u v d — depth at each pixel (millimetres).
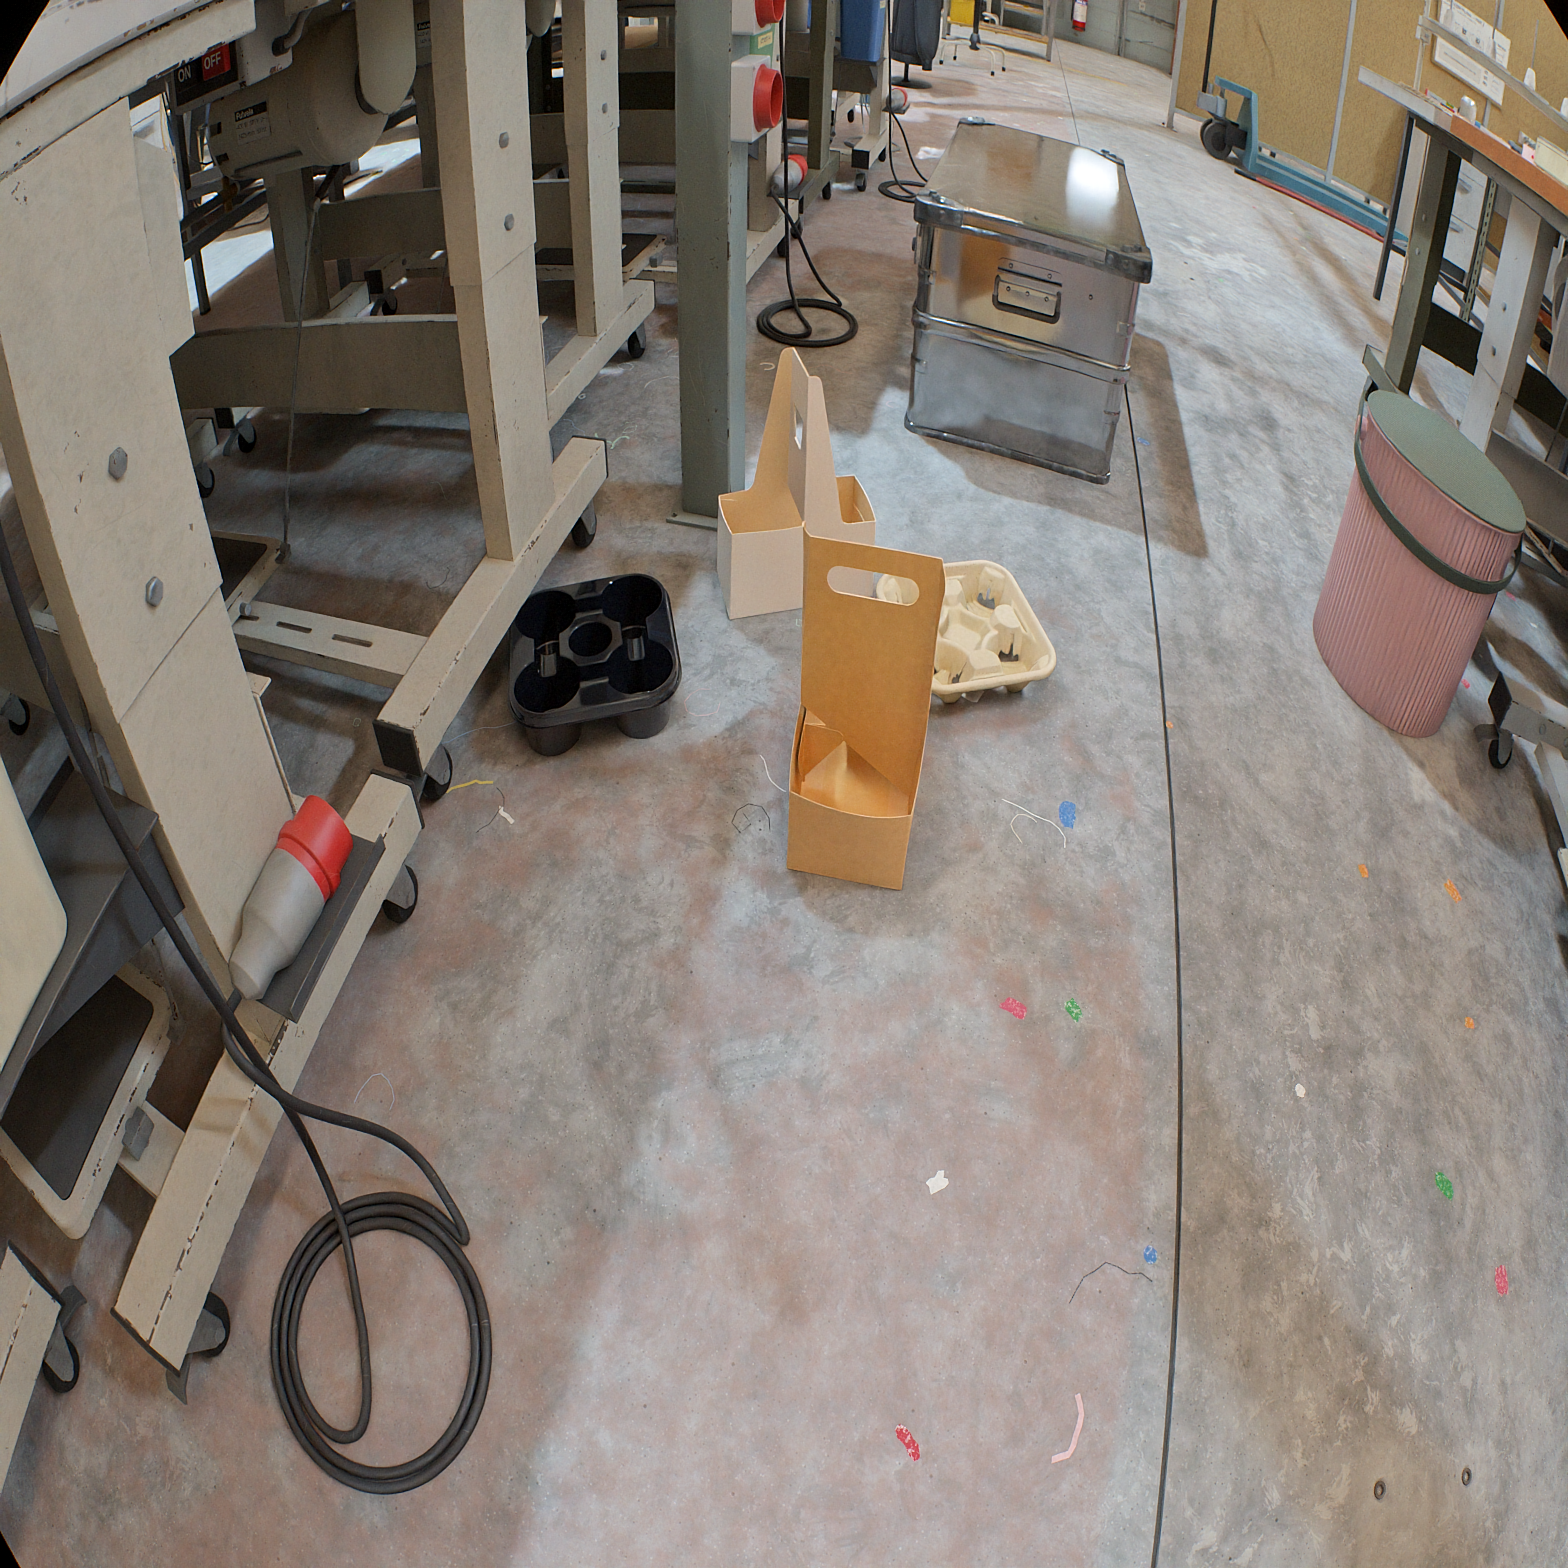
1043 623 1228
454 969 863
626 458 1451
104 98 297
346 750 1036
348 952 755
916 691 929
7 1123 561
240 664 566
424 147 1848
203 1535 494
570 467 1185
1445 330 1688
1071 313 1326
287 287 1511
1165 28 7033
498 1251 699
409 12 814
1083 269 1276
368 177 3005
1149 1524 570
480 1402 612
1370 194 4081
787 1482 603
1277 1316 666
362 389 1098
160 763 492
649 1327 673
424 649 952
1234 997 873
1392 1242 694
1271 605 1308
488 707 1087
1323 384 1985
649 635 1073
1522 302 1007
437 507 1366
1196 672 1188
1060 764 1065
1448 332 1686
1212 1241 716
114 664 432
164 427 436
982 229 1281
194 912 559
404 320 1025
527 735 1032
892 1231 731
